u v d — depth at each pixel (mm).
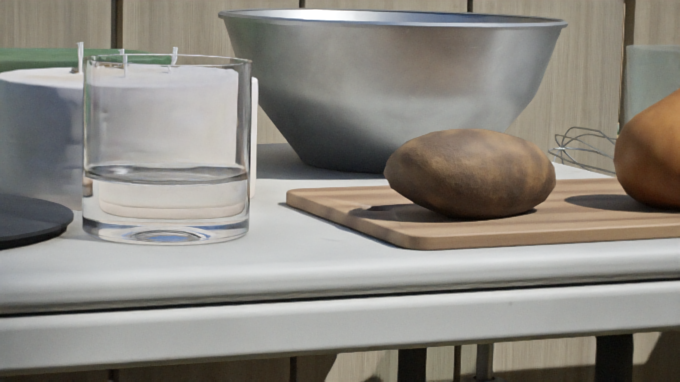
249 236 867
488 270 832
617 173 949
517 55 1093
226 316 785
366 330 812
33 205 893
